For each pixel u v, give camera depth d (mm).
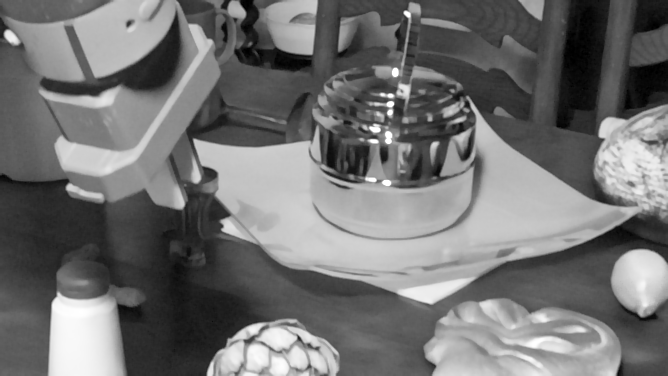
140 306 1312
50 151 1557
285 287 1353
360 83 1410
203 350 1241
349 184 1399
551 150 1688
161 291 1340
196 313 1302
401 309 1317
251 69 1938
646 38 1979
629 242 1459
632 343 1267
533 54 3336
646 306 1283
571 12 2763
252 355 1065
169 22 809
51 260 1395
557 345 1169
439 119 1390
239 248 1428
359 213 1405
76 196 852
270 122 1754
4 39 1494
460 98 1415
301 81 1897
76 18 767
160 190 910
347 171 1396
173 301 1323
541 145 1702
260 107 1803
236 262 1399
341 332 1275
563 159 1663
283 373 1046
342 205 1412
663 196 1422
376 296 1340
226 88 1866
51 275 1366
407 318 1302
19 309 1303
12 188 1554
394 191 1390
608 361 1166
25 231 1455
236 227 1461
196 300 1325
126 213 1500
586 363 1158
